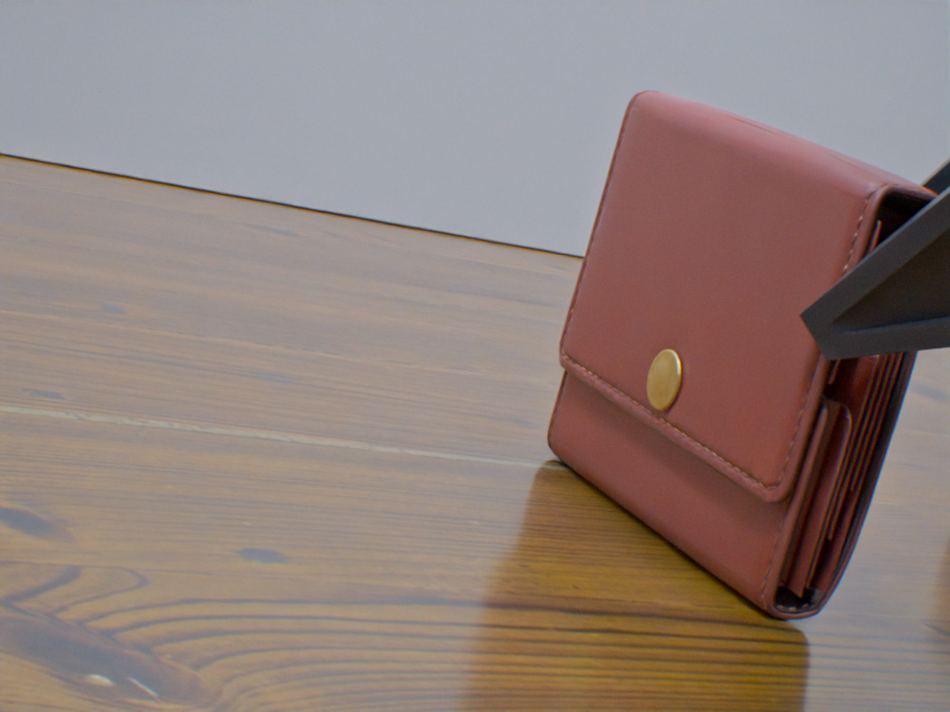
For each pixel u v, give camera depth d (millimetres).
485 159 861
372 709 338
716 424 463
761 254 459
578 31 867
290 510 431
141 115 778
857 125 960
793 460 439
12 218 648
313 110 814
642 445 495
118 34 764
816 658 430
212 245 695
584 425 519
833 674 423
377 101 828
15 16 743
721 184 477
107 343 526
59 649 327
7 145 755
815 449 440
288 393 527
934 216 412
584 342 518
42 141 761
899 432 704
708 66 907
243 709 324
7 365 481
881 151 972
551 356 668
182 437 462
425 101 839
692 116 495
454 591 409
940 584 518
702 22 898
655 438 491
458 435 533
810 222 445
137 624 346
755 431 451
